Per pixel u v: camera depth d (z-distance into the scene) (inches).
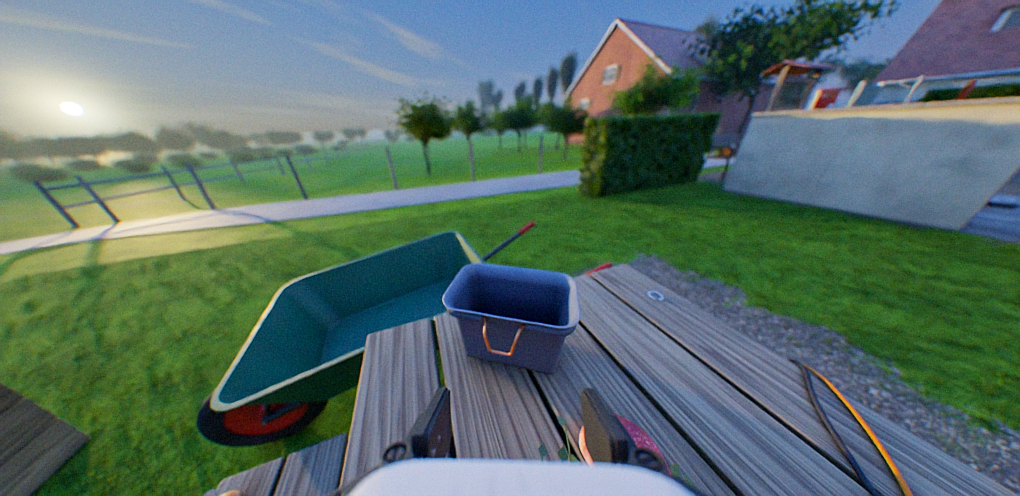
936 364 42.74
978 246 78.00
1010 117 77.12
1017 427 33.88
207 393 44.02
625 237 96.27
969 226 90.89
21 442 32.08
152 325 61.50
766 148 130.93
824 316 54.04
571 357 16.00
